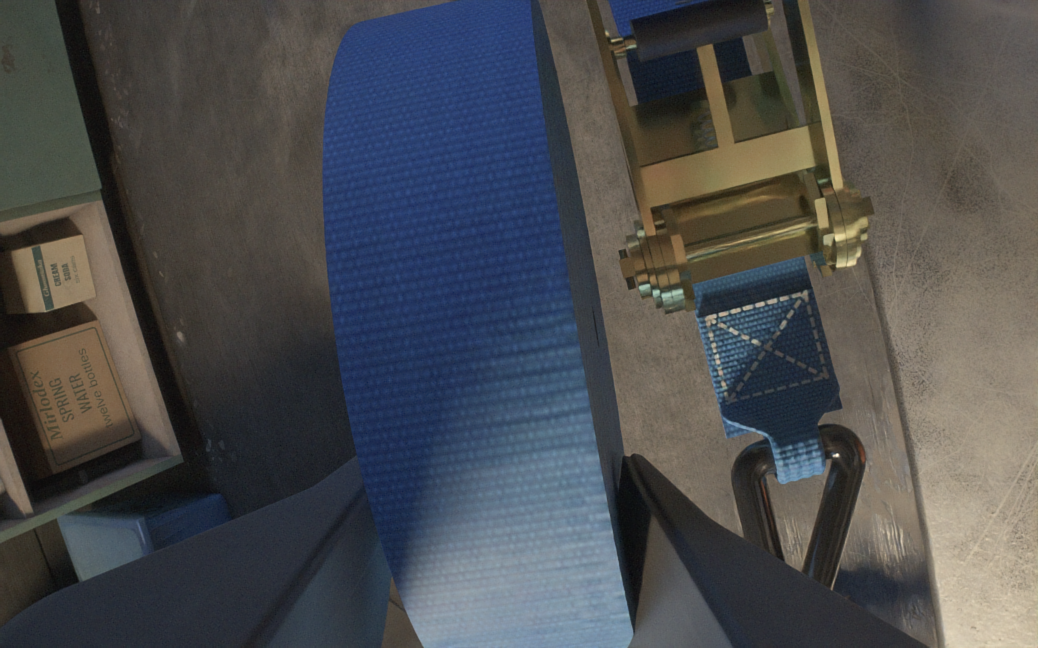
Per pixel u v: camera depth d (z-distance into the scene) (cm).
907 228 22.9
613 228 127.7
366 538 10.5
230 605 7.3
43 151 171.9
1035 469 22.4
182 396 198.2
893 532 115.7
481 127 10.2
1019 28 19.9
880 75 22.2
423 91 10.7
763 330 19.3
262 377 181.7
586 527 10.1
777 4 106.1
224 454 197.1
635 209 125.0
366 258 9.9
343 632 9.6
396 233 10.0
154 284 195.6
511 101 10.3
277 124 160.1
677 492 11.5
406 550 10.3
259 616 7.1
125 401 193.9
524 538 10.2
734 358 19.4
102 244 184.3
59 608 6.8
